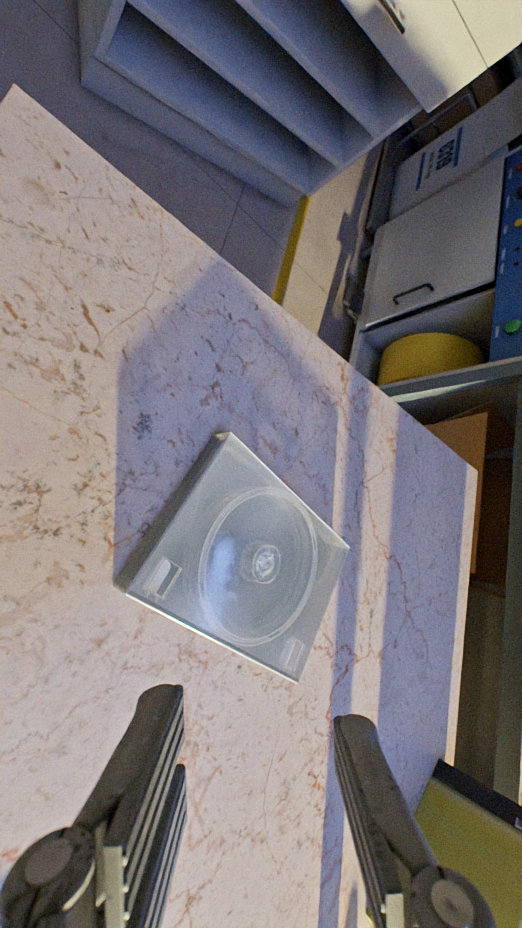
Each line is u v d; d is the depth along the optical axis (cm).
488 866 42.2
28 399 22.1
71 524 23.3
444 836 45.8
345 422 43.0
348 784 9.9
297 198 142.1
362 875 8.7
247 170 127.3
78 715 23.1
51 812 21.9
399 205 185.4
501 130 152.8
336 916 37.9
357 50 105.7
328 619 39.3
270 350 35.5
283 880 33.4
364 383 46.0
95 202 25.3
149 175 107.9
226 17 92.7
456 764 131.3
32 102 23.0
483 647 137.9
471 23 82.4
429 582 54.9
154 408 27.4
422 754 51.1
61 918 5.9
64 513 23.1
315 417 39.5
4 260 21.6
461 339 135.2
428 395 106.2
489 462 136.6
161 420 27.7
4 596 20.9
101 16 82.9
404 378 136.5
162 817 10.1
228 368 32.1
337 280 166.7
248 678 31.9
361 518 44.2
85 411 24.2
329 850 37.7
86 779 23.2
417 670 51.3
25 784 21.1
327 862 37.4
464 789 49.6
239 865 30.4
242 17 96.4
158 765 9.1
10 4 86.5
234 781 30.5
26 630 21.5
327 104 119.4
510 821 45.2
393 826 8.3
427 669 53.2
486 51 88.3
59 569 22.8
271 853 32.7
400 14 80.1
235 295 33.0
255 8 79.8
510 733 66.1
